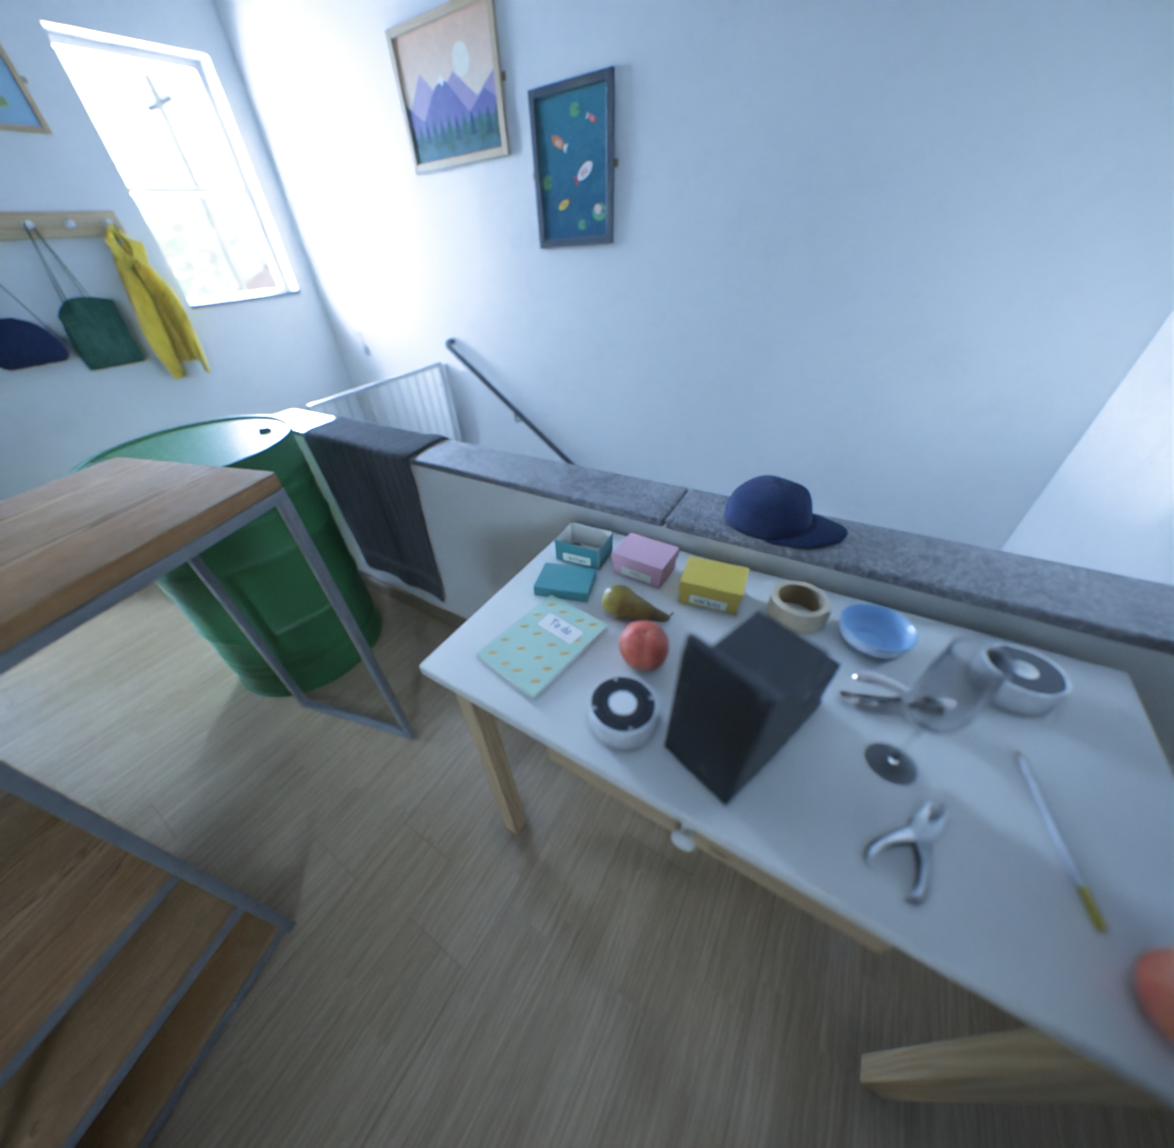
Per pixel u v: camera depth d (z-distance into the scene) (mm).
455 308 2236
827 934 995
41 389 1909
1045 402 1289
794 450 1740
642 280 1690
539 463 1243
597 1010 925
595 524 1095
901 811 517
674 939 1008
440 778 1353
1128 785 522
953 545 812
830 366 1521
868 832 502
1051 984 396
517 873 1135
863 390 1509
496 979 975
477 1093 847
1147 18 899
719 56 1250
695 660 454
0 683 1815
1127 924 424
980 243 1185
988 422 1381
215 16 2018
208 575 1202
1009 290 1205
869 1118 790
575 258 1778
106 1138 795
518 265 1926
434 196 1956
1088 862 465
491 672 729
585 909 1065
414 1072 874
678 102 1351
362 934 1057
